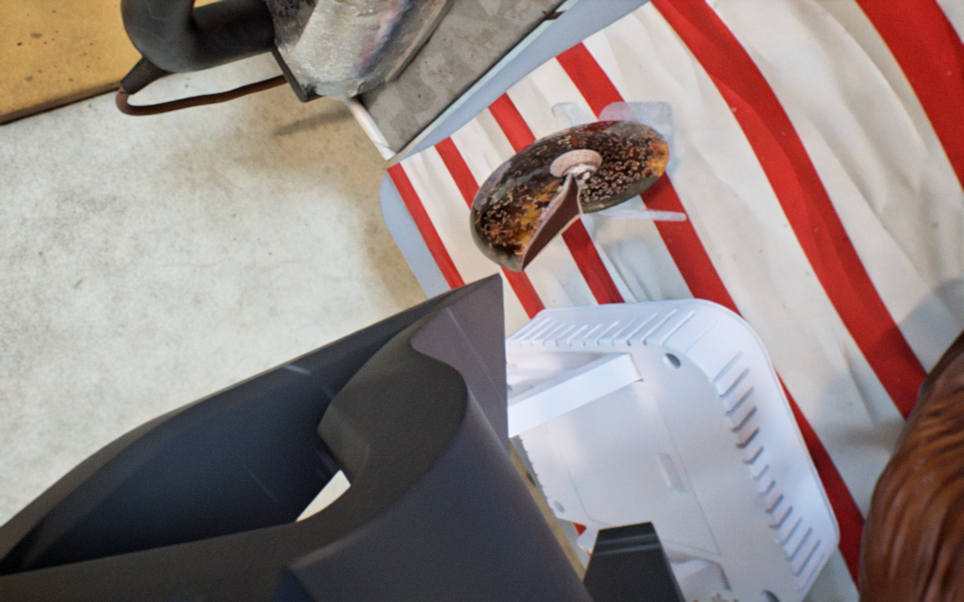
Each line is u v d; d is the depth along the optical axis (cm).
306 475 7.8
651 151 20.1
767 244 21.6
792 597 21.6
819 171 19.6
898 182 18.0
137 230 44.1
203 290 44.2
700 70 21.3
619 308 26.9
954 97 16.4
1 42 43.6
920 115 17.1
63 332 40.0
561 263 29.3
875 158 18.3
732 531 22.7
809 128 19.4
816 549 22.0
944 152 17.0
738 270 22.8
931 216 17.7
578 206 19.8
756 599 22.9
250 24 32.3
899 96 17.3
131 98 47.6
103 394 39.5
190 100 38.3
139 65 32.1
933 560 11.8
